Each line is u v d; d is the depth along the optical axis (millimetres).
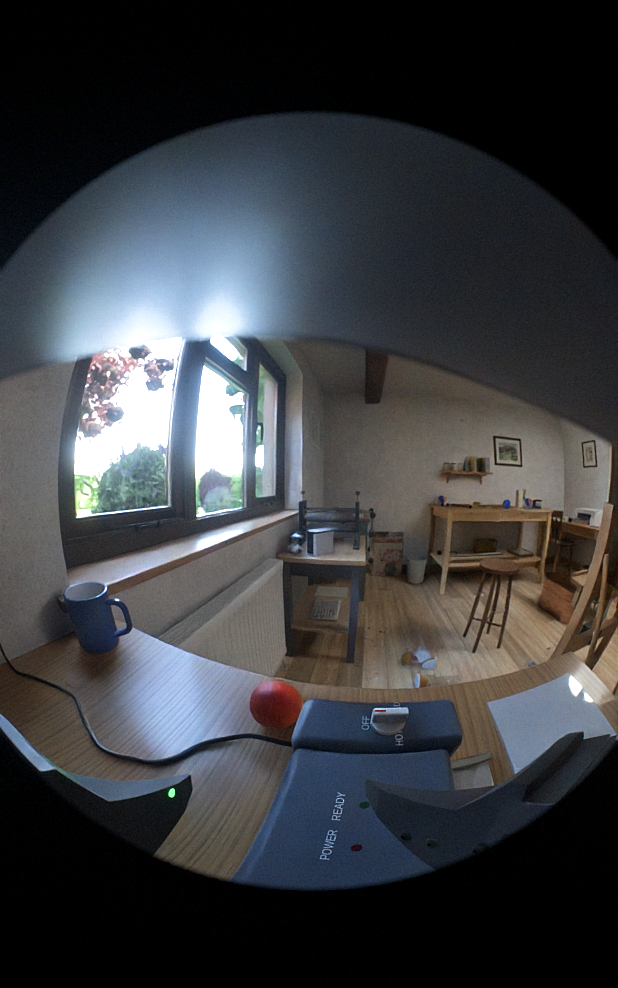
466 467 2680
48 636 194
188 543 739
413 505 2916
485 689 190
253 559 1120
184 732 148
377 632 1680
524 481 2549
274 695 185
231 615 683
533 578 2142
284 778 79
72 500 403
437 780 60
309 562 1322
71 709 97
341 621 1459
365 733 116
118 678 192
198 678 243
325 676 1212
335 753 101
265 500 1703
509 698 155
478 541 2686
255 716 174
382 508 2998
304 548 1542
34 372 166
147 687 198
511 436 2557
